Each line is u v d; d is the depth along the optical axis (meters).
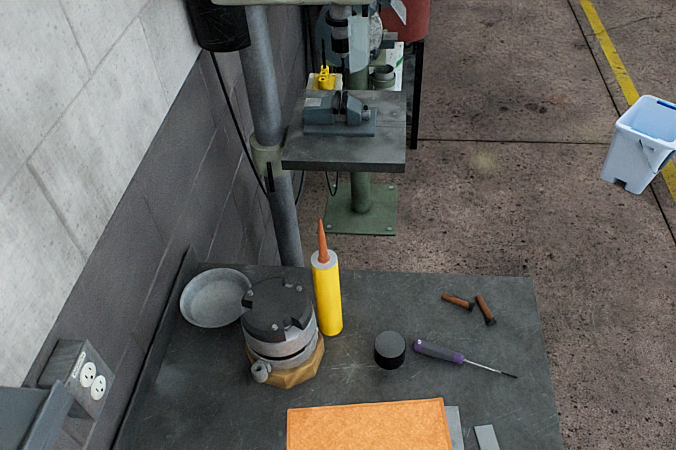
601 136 2.870
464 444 0.911
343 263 2.354
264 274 1.186
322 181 2.729
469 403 0.961
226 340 1.075
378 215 2.528
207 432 0.947
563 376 1.940
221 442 0.934
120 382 0.920
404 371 1.010
